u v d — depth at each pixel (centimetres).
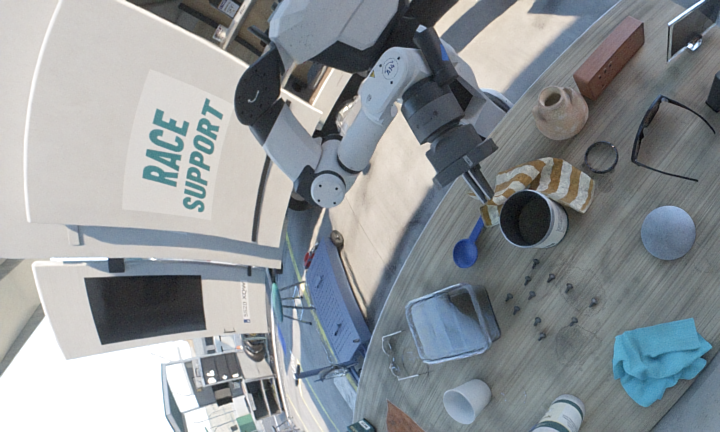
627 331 53.0
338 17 19.3
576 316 53.9
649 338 53.3
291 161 21.6
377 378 49.3
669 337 52.9
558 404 46.7
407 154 146.3
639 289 54.8
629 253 55.8
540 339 52.4
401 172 144.6
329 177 29.4
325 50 21.4
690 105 60.2
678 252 54.9
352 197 141.6
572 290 54.6
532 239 52.6
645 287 54.9
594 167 58.0
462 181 57.2
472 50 156.7
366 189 142.7
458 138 38.6
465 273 54.5
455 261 52.5
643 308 54.3
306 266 113.6
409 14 164.3
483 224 54.9
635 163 53.6
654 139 59.0
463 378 51.1
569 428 41.0
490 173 57.6
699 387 49.0
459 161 39.5
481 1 163.5
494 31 158.8
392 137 147.9
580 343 53.1
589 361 52.6
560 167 56.8
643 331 53.4
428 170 145.0
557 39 157.5
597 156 58.3
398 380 49.8
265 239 69.4
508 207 48.3
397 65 28.8
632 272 55.3
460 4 163.7
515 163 57.9
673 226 55.5
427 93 33.5
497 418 50.0
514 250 55.4
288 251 131.9
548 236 47.2
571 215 56.6
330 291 114.6
